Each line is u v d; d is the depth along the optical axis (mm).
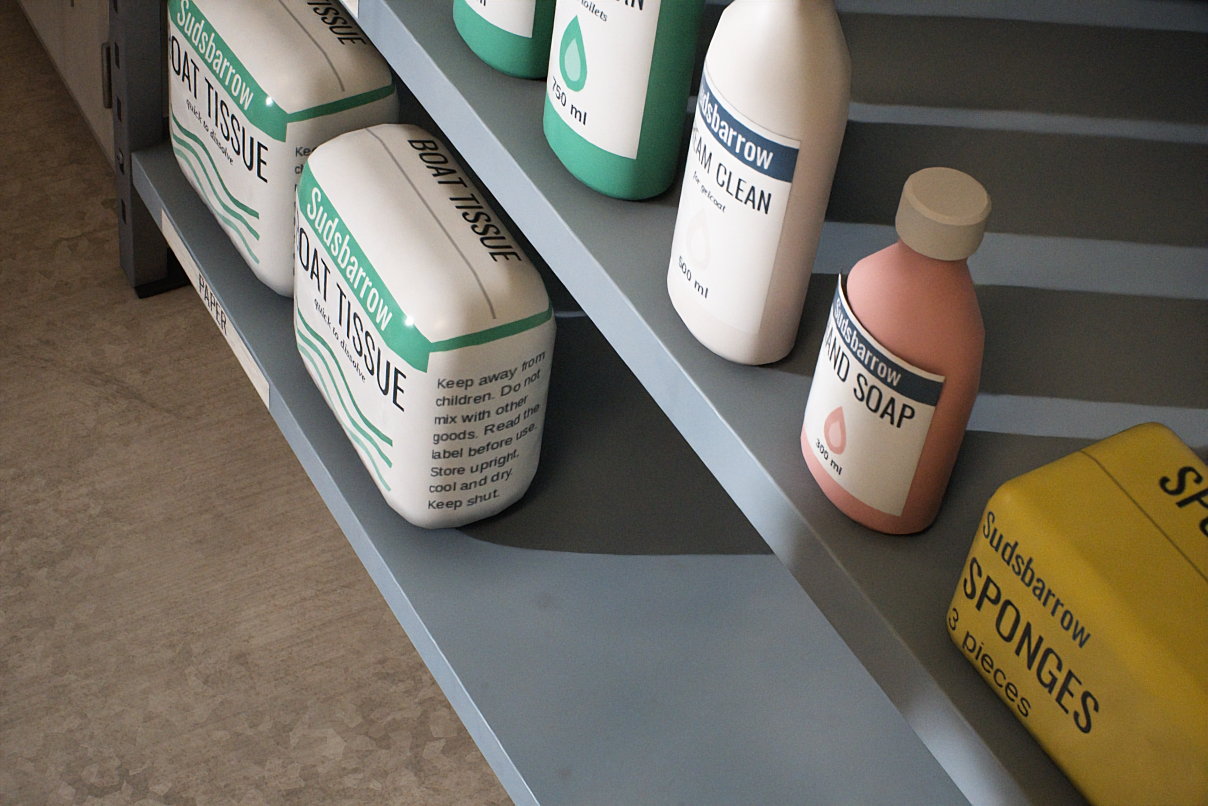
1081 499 715
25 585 1404
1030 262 939
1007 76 1043
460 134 989
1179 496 722
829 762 1208
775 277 825
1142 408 878
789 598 1295
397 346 1183
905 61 1041
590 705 1219
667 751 1201
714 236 828
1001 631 733
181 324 1605
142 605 1406
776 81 766
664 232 922
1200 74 1071
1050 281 931
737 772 1196
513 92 983
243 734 1341
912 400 751
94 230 1671
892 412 760
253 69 1316
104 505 1465
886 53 1044
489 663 1232
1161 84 1058
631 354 898
